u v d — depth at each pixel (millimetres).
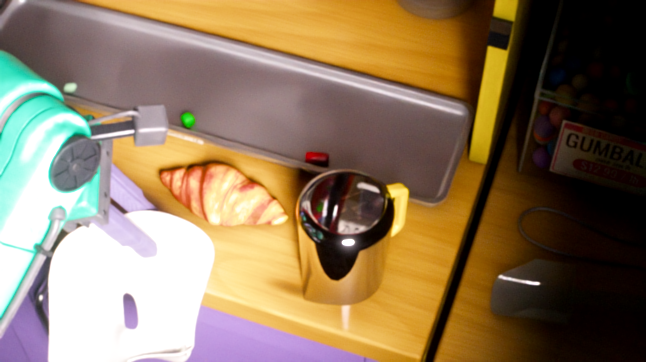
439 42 1218
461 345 1012
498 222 1096
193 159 1117
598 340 1014
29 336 1329
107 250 930
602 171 1075
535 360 1002
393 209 950
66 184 688
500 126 1181
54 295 931
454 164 1094
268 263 1042
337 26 1232
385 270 1038
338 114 1148
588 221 1096
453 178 1104
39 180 672
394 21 1237
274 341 1084
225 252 1049
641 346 1009
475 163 1115
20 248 689
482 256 1071
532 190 1120
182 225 909
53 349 919
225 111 1150
